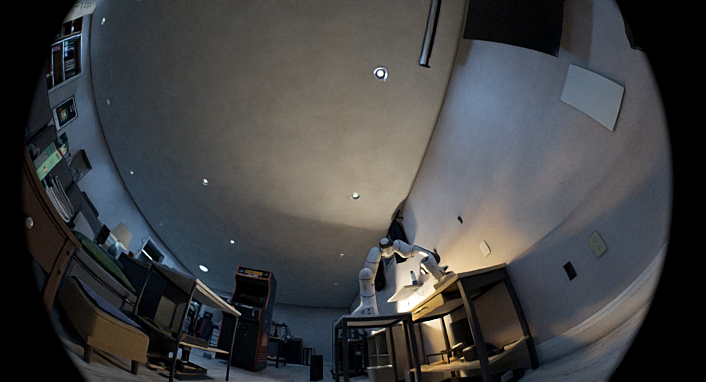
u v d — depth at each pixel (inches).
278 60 57.30
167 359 19.61
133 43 30.97
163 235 131.49
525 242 28.40
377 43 55.01
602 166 10.04
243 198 99.59
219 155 81.00
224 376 32.63
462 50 50.40
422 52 56.28
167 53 43.62
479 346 18.49
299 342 190.39
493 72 37.92
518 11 17.35
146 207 105.02
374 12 47.17
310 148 82.05
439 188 70.74
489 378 12.63
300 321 216.46
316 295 202.48
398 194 101.04
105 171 61.85
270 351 156.90
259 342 73.45
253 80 61.02
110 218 67.17
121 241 39.00
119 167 75.89
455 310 44.23
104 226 34.84
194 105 63.07
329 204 103.96
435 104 69.77
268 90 64.42
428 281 67.86
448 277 40.94
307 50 55.96
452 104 61.87
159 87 52.60
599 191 10.78
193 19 37.96
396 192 100.06
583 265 11.73
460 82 55.24
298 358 170.77
